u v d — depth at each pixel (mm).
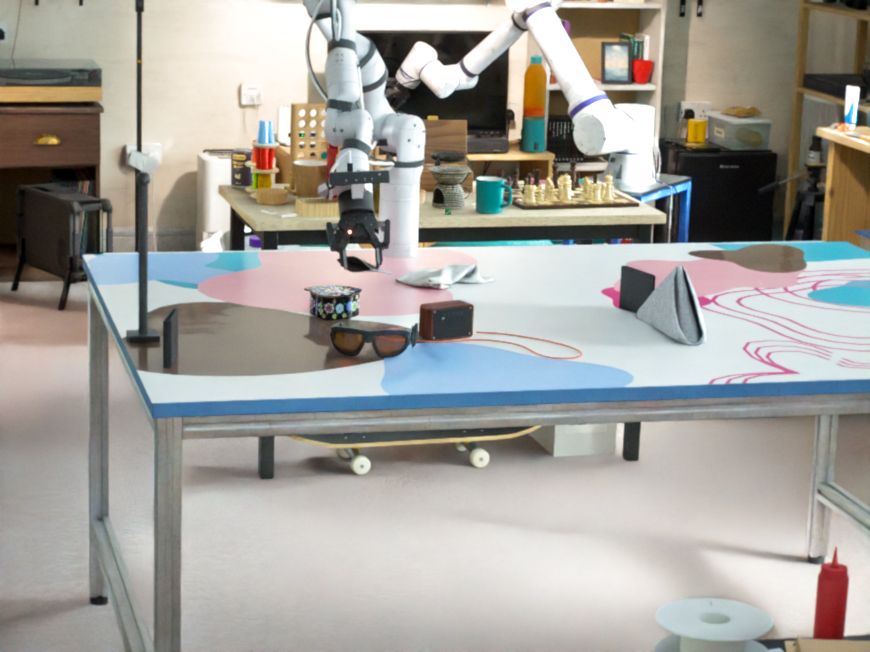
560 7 9253
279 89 9044
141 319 4164
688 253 5205
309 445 6457
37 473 6099
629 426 6373
